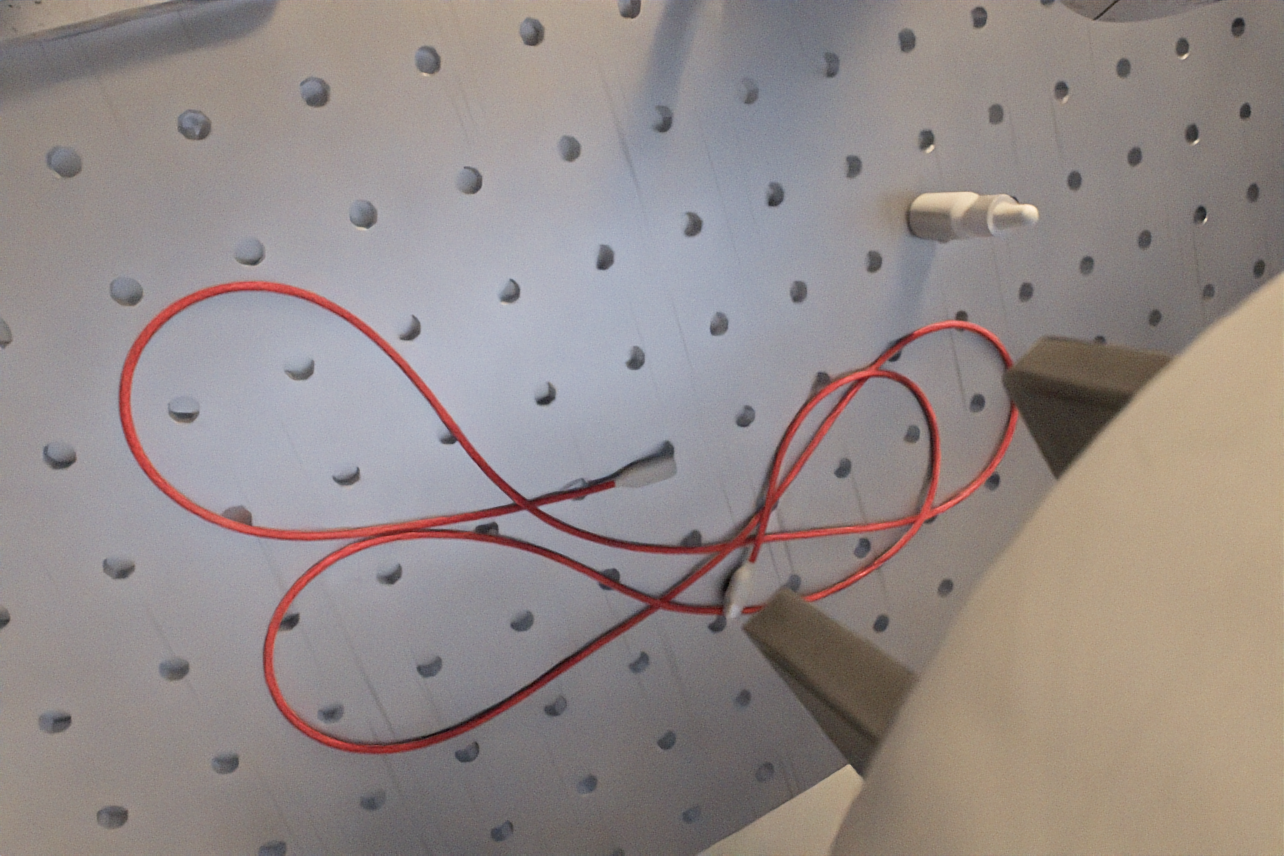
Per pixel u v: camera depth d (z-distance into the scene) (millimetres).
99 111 381
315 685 461
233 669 444
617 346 488
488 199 448
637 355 505
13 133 371
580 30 449
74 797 427
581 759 527
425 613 475
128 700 428
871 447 563
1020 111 558
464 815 506
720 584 540
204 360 413
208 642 437
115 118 383
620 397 494
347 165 421
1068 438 69
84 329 393
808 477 550
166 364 408
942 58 530
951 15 527
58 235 383
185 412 425
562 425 484
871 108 519
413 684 480
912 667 610
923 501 587
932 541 596
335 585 455
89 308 393
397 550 463
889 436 567
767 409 530
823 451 550
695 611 530
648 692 536
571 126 456
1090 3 267
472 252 449
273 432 430
